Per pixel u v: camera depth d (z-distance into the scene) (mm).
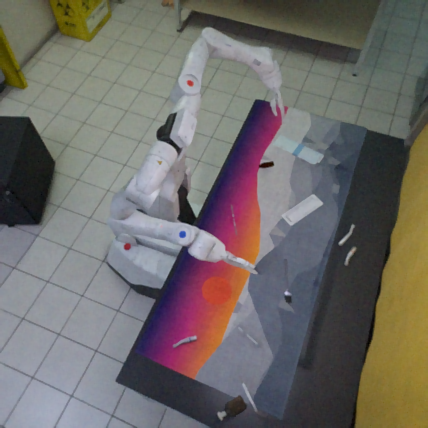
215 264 1788
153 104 3297
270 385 1537
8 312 2435
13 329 2382
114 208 1498
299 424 1473
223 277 1756
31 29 3430
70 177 2934
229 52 1714
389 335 1425
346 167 2051
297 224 1886
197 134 3129
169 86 3401
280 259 1797
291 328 1643
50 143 3096
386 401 1247
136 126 3177
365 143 2130
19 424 2136
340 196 1963
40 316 2417
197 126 3171
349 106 3255
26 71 3504
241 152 2110
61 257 2610
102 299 2463
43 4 3467
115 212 1515
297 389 1530
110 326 2379
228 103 3293
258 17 3478
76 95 3355
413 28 3723
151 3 3981
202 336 1630
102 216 2761
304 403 1507
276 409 1496
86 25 3575
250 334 1628
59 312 2427
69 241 2667
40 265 2583
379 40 3652
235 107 3270
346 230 1869
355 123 3163
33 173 2588
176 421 2128
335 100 3291
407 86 3356
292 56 3569
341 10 3503
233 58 1749
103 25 3807
